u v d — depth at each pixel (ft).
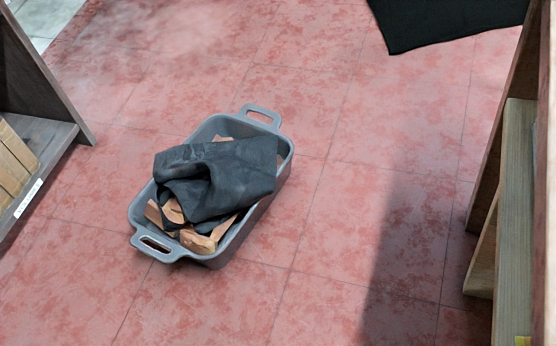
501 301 1.757
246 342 3.215
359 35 4.849
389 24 4.834
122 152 4.318
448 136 3.996
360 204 3.719
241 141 3.872
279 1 5.326
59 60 5.171
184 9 5.443
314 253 3.525
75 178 4.207
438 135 4.014
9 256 3.826
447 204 3.632
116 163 4.251
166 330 3.328
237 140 3.891
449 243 3.450
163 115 4.526
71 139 4.132
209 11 5.370
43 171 3.898
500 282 1.797
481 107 4.130
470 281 3.071
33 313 3.521
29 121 4.246
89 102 4.743
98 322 3.421
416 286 3.297
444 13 4.823
